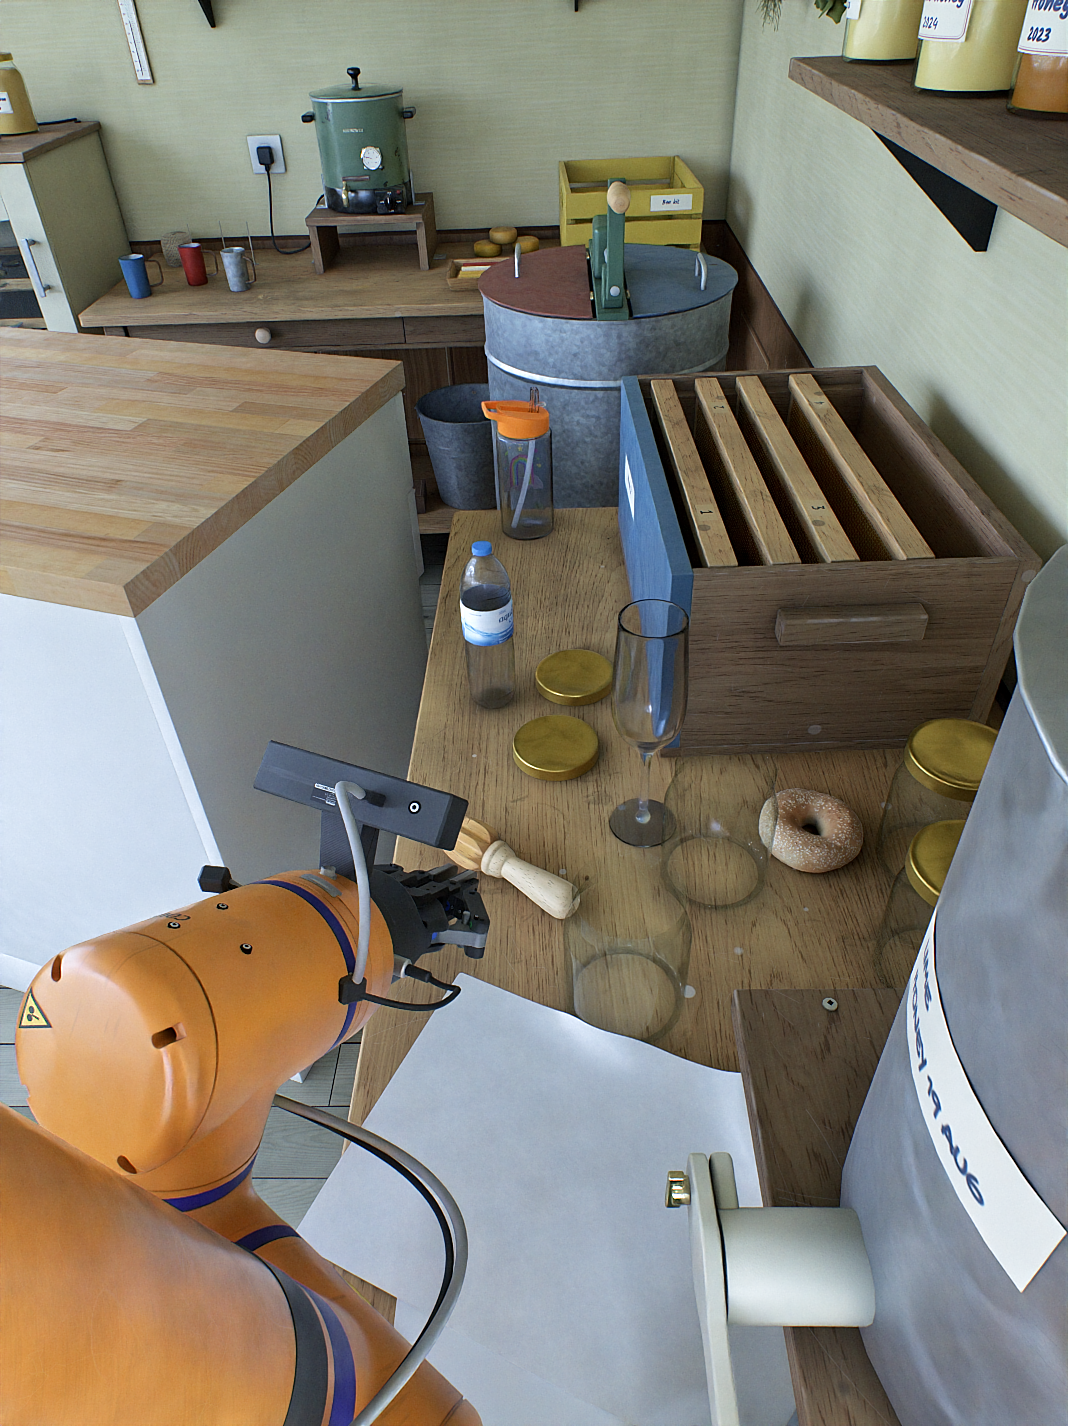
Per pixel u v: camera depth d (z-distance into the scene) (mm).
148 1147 384
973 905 272
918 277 1157
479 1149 611
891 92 747
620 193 1199
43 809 1248
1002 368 940
